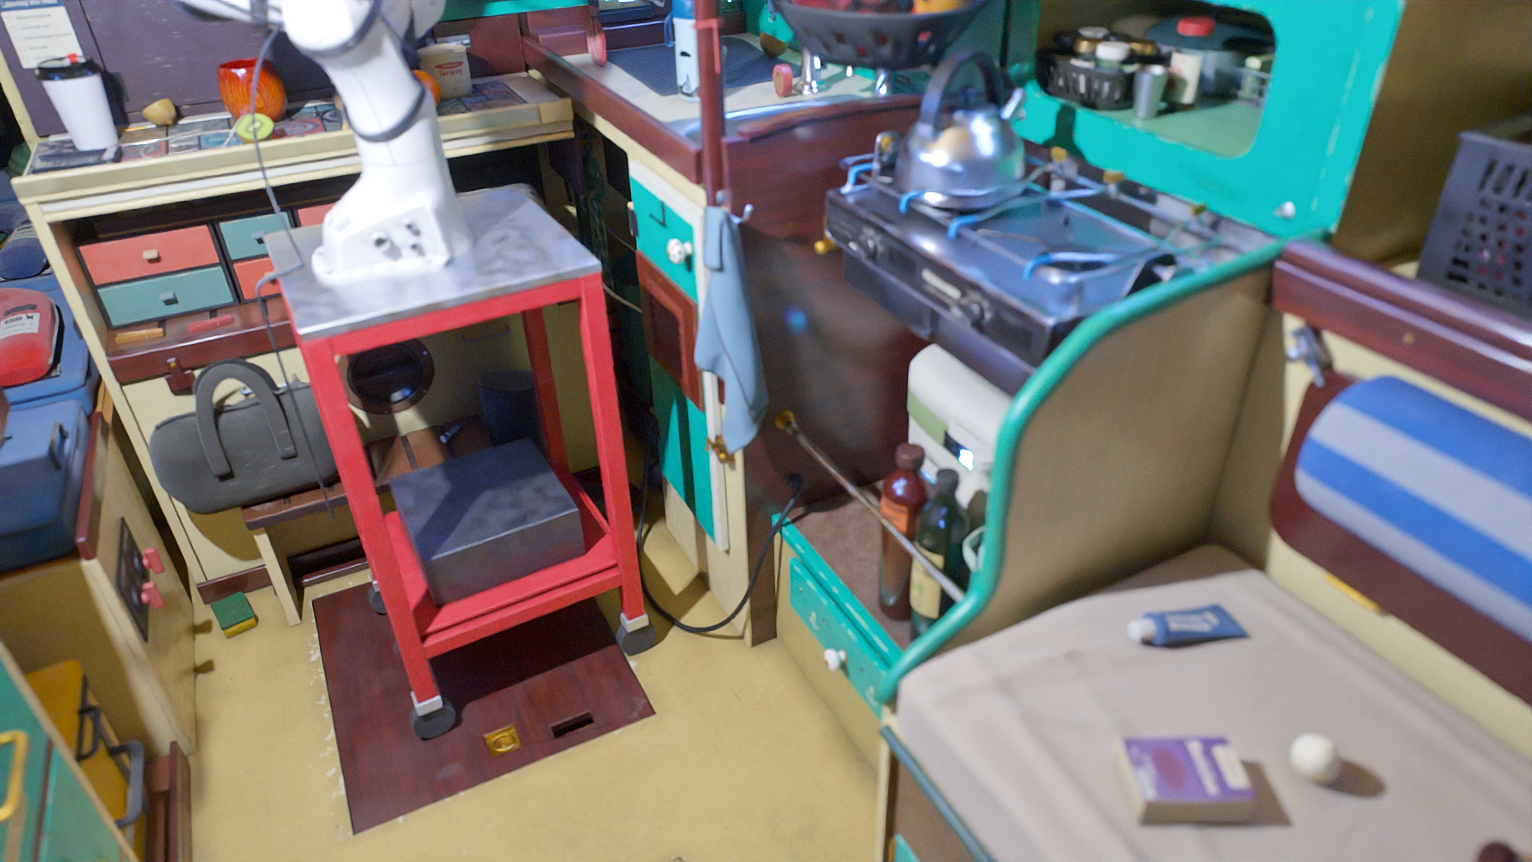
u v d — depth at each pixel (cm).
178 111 180.9
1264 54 141.2
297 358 181.4
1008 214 129.0
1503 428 86.1
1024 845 89.3
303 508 177.3
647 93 175.3
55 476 147.4
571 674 177.6
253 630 188.9
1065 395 98.5
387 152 132.2
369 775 160.2
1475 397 88.5
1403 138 103.9
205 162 158.8
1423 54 98.7
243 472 170.7
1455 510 83.7
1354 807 89.5
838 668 149.3
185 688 169.7
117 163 154.0
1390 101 99.9
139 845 141.9
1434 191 111.3
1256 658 104.9
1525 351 84.4
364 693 174.9
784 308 148.4
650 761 161.3
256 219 176.7
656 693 173.4
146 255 169.4
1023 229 124.6
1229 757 89.8
